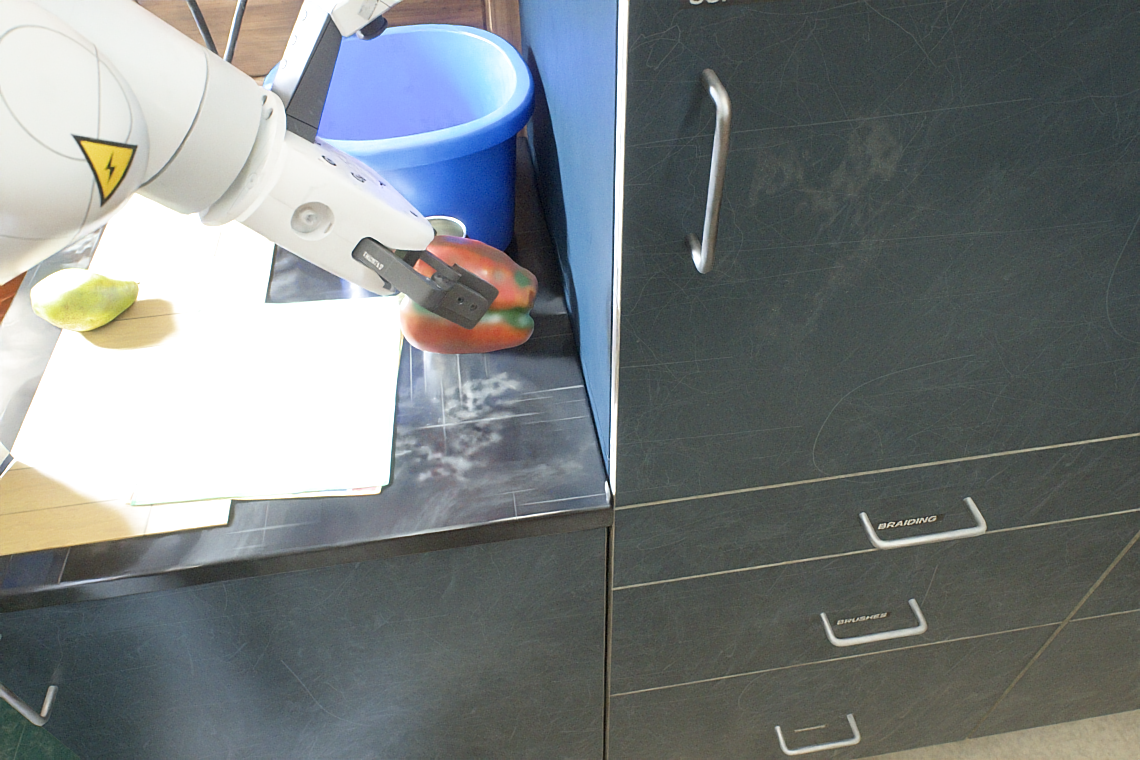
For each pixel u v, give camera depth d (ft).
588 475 2.238
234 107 1.213
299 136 1.353
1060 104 1.531
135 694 2.591
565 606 2.612
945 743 4.467
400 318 1.716
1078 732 4.490
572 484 2.218
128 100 0.902
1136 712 4.557
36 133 0.801
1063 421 2.270
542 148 2.941
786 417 2.069
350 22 1.273
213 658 2.508
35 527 2.151
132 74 1.094
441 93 3.071
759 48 1.362
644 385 1.904
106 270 2.929
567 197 2.366
